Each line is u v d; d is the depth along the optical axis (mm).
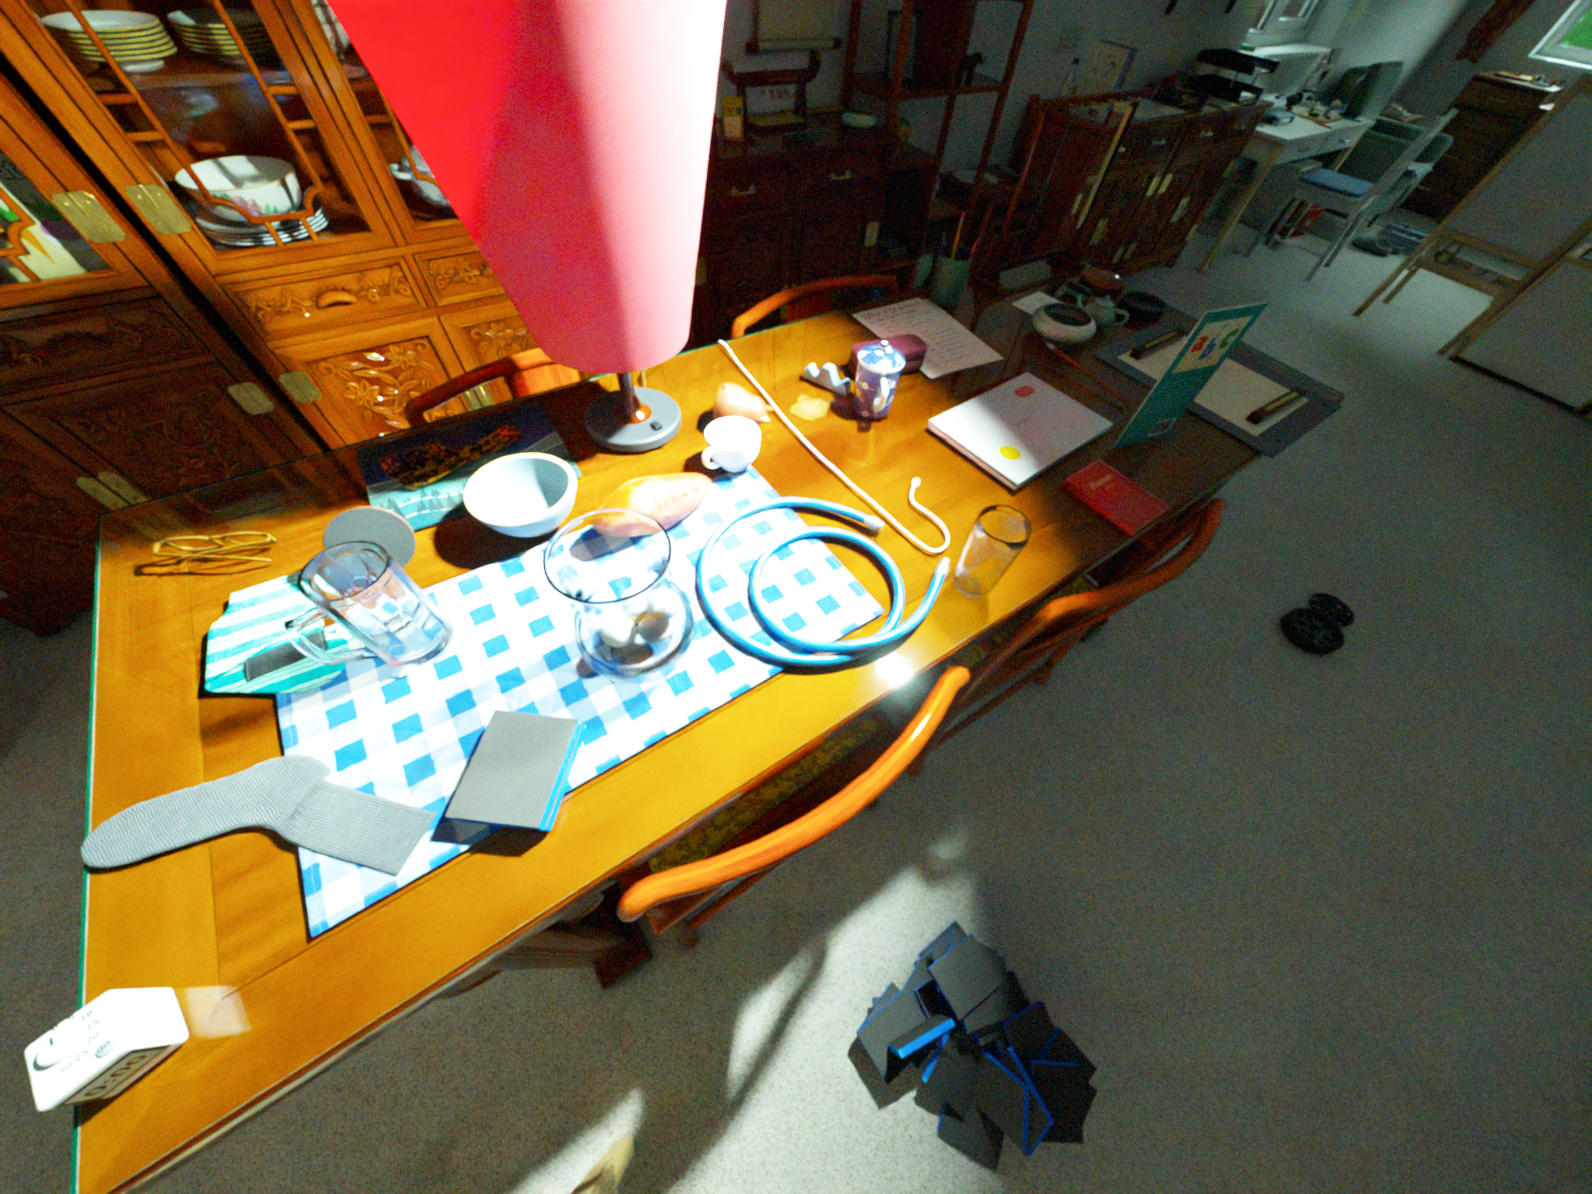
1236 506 2219
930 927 1254
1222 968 1247
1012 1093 999
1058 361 1212
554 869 549
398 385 1571
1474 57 4319
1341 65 3852
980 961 1090
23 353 1135
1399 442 2583
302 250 1261
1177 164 2851
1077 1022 1168
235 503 800
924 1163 1024
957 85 2018
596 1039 1095
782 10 1756
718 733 646
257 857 537
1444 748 1627
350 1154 978
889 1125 1051
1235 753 1568
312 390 1460
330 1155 975
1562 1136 1114
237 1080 443
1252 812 1469
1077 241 1462
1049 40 2403
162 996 454
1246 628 1845
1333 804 1499
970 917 1272
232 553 748
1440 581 2047
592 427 918
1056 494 946
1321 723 1647
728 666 692
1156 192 2927
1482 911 1362
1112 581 1577
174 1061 447
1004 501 925
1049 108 1098
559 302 659
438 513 806
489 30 431
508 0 417
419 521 794
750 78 1708
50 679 1447
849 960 1205
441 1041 1076
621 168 544
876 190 2006
